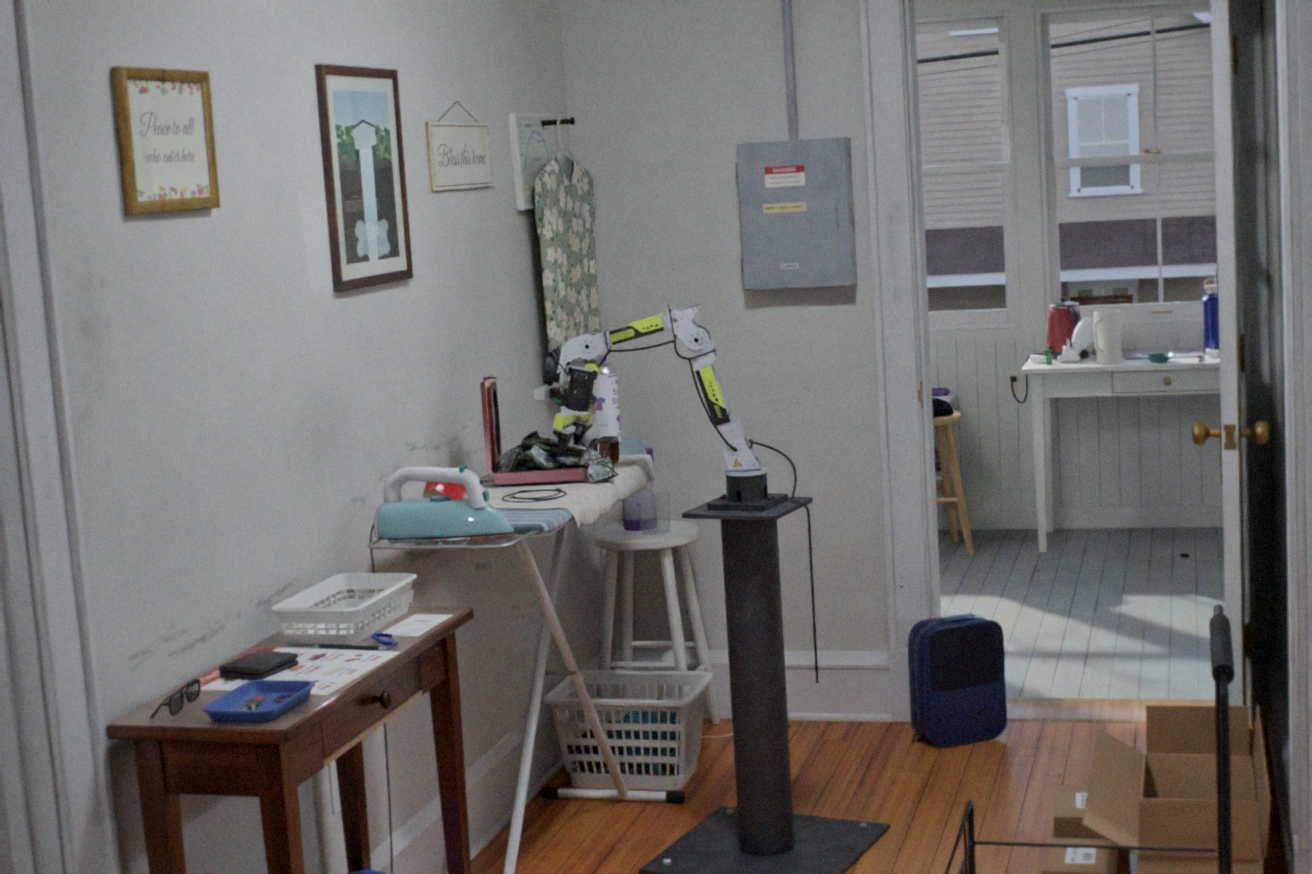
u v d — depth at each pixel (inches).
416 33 169.66
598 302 210.72
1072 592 265.04
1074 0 297.12
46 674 112.04
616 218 210.89
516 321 193.28
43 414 111.79
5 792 113.34
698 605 210.73
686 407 211.95
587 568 213.94
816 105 202.92
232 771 116.49
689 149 207.45
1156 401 302.78
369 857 147.22
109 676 119.22
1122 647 234.50
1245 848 142.68
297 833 116.93
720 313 209.26
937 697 198.32
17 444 110.23
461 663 176.66
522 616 192.95
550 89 205.28
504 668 187.58
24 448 110.11
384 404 161.19
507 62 192.40
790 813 171.26
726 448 166.63
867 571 209.08
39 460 111.28
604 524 216.70
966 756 196.29
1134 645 235.06
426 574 169.13
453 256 177.10
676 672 199.09
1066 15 300.64
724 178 206.87
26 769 113.23
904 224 201.56
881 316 203.37
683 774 192.18
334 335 152.05
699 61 205.68
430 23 172.88
